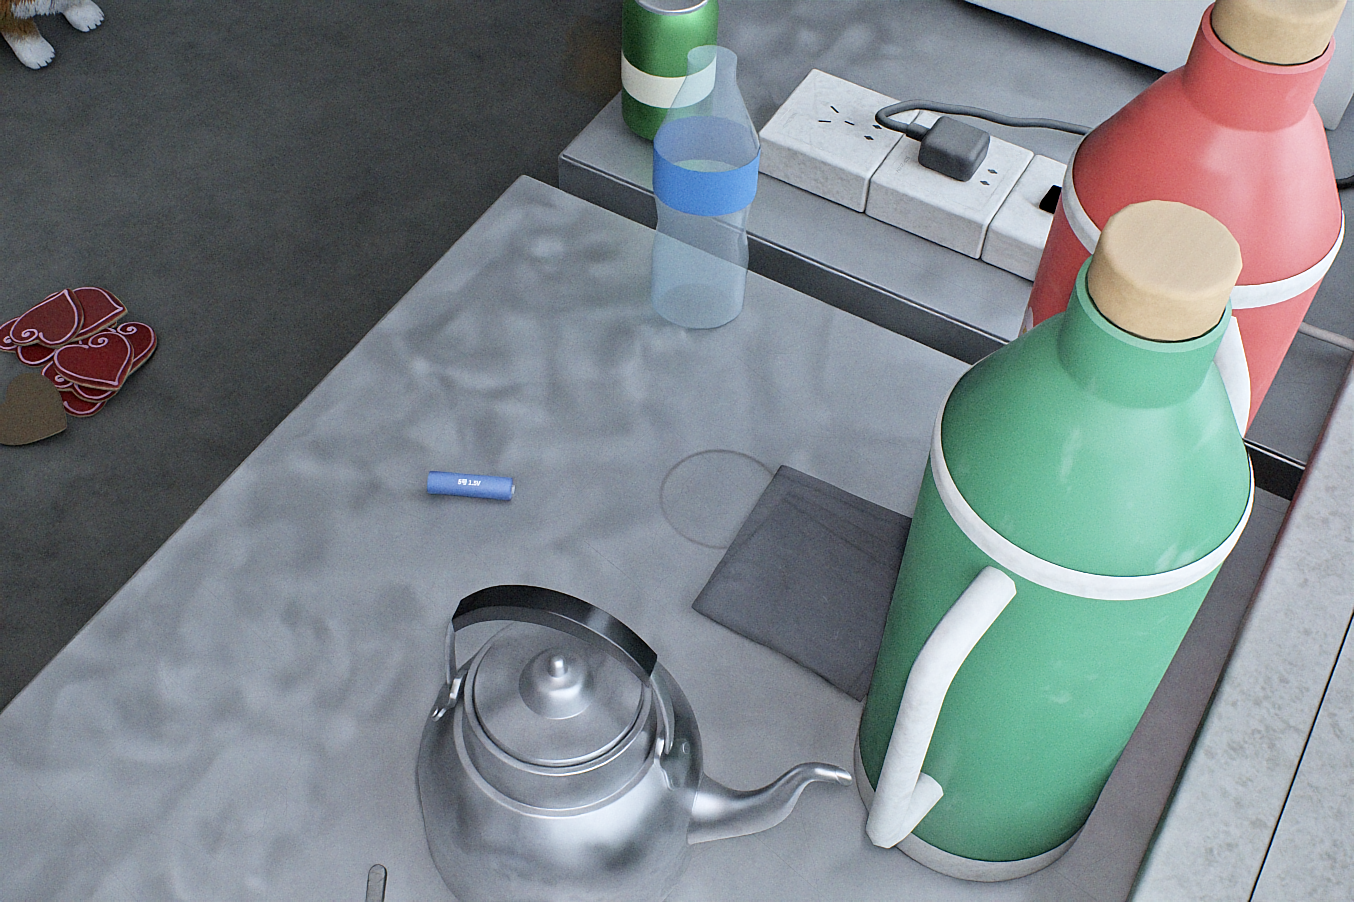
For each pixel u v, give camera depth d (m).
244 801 0.812
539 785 0.693
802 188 1.114
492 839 0.710
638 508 0.937
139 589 0.890
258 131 2.414
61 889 0.780
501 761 0.691
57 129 2.401
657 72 1.082
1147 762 0.844
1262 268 0.680
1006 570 0.602
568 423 0.976
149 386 2.091
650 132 1.124
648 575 0.908
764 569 0.906
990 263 1.072
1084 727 0.673
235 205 2.311
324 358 2.132
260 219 2.295
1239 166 0.662
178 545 0.909
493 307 1.035
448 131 2.429
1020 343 0.603
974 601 0.597
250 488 0.936
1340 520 0.798
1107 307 0.541
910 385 1.005
